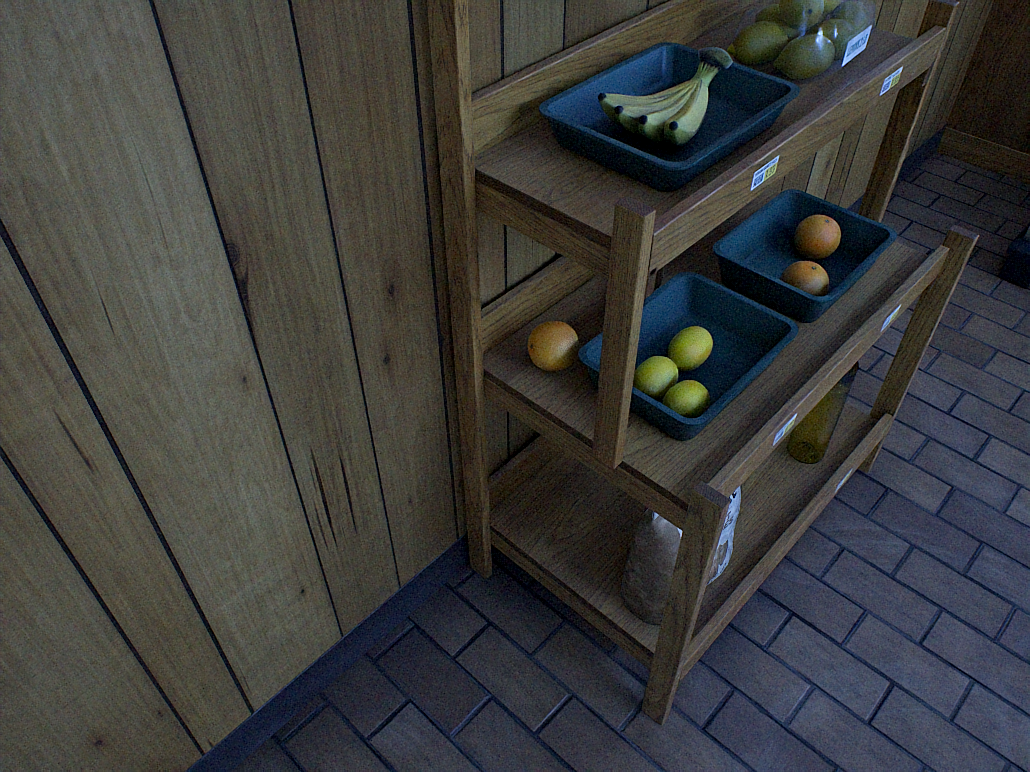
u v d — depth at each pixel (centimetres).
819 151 202.0
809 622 157.7
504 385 124.6
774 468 163.8
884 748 141.0
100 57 69.1
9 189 68.9
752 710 145.7
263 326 96.8
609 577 146.4
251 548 114.9
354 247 101.5
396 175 100.9
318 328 103.7
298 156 88.8
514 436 156.4
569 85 112.2
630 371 100.2
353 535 132.2
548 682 149.5
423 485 140.6
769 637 155.6
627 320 94.3
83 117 70.5
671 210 90.7
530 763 139.5
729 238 138.3
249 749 139.5
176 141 77.7
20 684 95.8
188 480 99.8
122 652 105.8
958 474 183.0
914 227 250.4
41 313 76.1
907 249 147.7
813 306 128.8
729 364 126.1
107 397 85.7
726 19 133.9
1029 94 254.2
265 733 140.9
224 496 105.8
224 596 115.6
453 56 91.4
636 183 99.9
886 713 145.3
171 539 102.5
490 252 122.6
